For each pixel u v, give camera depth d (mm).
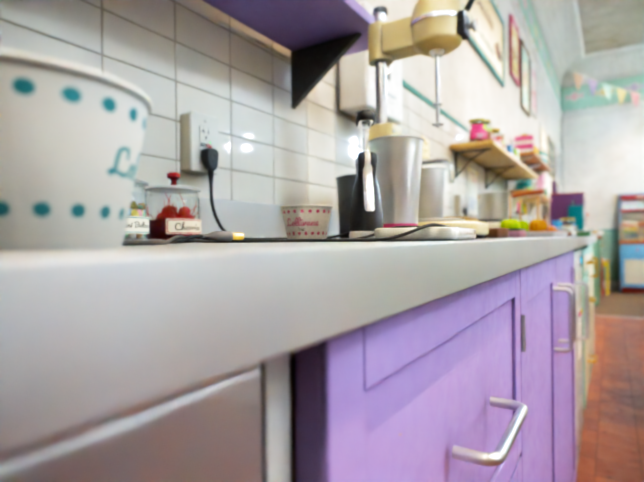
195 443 152
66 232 175
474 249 370
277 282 152
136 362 107
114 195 192
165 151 883
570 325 960
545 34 6036
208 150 901
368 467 244
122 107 187
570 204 5578
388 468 266
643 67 7390
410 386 296
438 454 342
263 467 196
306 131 1294
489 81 3305
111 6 790
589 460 1833
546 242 782
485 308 452
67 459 117
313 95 1326
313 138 1324
